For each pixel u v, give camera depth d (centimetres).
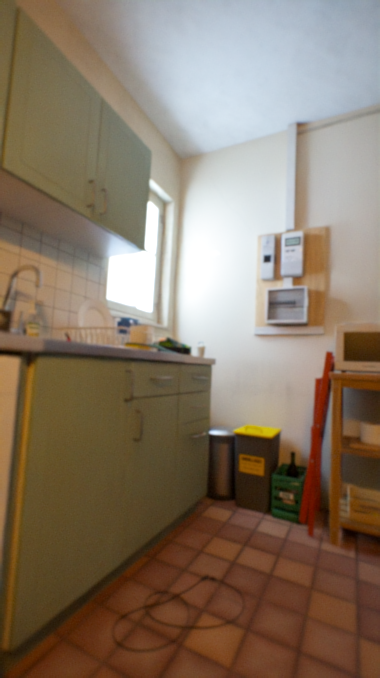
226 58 184.5
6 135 103.7
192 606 112.5
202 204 262.6
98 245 166.6
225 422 235.8
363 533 170.5
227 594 119.3
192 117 229.3
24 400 86.8
